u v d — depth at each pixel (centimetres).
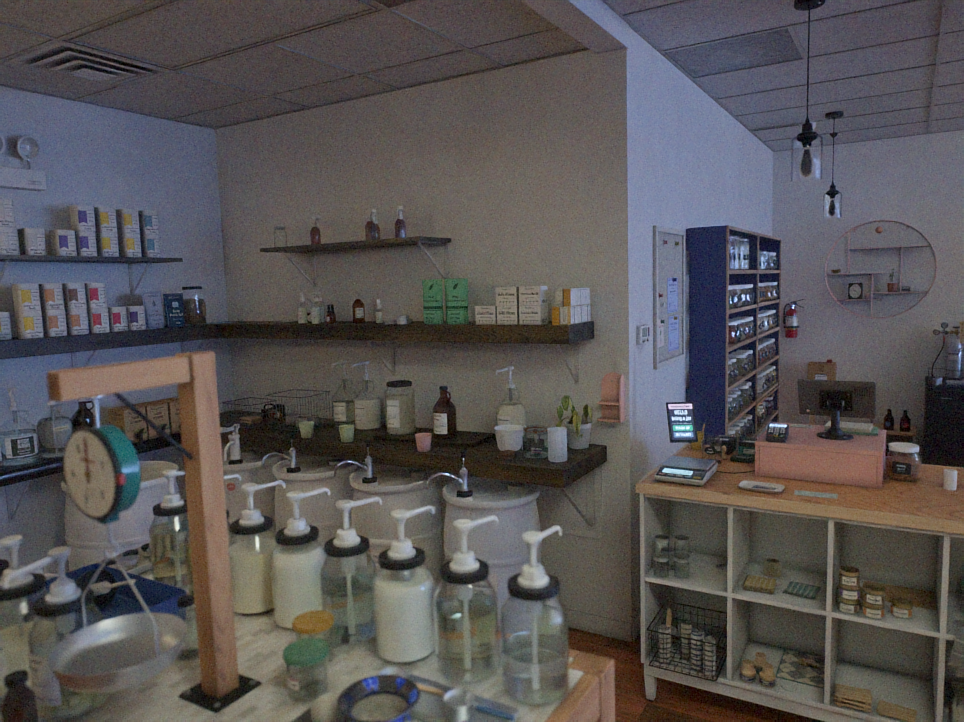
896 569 287.9
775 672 294.9
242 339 489.7
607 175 342.2
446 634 163.4
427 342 408.6
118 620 153.1
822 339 679.9
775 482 294.3
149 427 407.7
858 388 300.0
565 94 348.7
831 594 266.4
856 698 267.1
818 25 341.5
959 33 359.9
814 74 425.6
